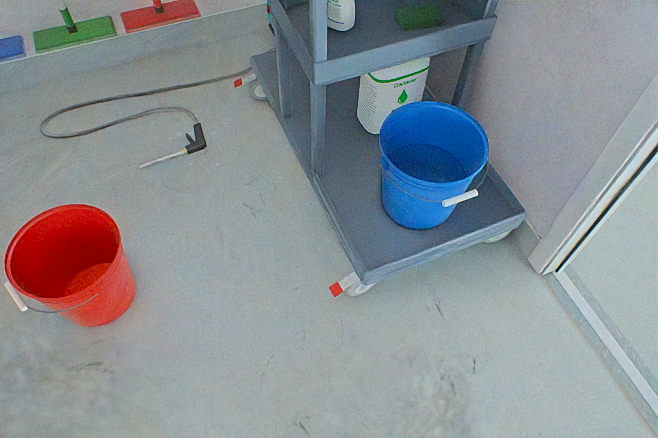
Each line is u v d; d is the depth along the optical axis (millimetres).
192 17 1884
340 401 1342
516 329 1464
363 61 1218
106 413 1310
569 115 1245
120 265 1320
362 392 1356
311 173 1539
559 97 1257
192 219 1634
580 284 1547
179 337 1423
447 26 1349
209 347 1410
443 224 1451
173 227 1616
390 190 1345
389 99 1509
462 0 1382
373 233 1428
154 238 1592
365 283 1367
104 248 1479
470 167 1367
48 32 1798
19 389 1336
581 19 1121
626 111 1090
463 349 1427
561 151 1311
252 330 1440
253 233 1612
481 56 1492
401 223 1433
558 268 1547
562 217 1371
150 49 2042
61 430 1285
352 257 1378
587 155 1233
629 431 1322
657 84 990
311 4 1065
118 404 1323
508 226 1462
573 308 1504
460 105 1532
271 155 1785
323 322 1459
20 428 1285
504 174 1575
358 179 1529
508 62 1390
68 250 1445
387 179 1326
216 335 1429
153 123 1850
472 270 1563
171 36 2036
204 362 1388
